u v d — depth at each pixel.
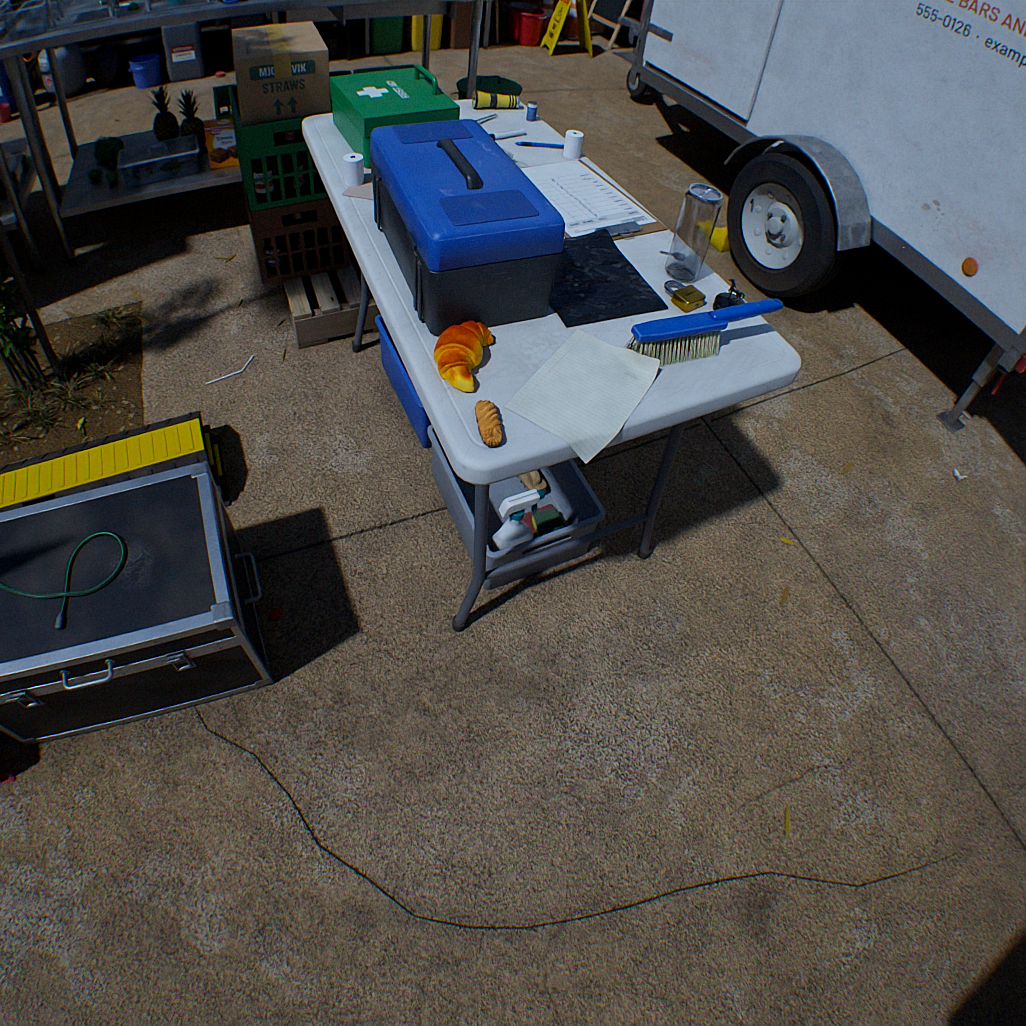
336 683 1.243
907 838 1.050
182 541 1.076
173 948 0.804
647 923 0.944
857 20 1.872
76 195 2.095
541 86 4.007
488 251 0.870
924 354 2.318
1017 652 1.383
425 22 2.754
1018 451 1.963
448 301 0.905
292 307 1.905
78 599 0.955
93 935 0.781
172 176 2.232
